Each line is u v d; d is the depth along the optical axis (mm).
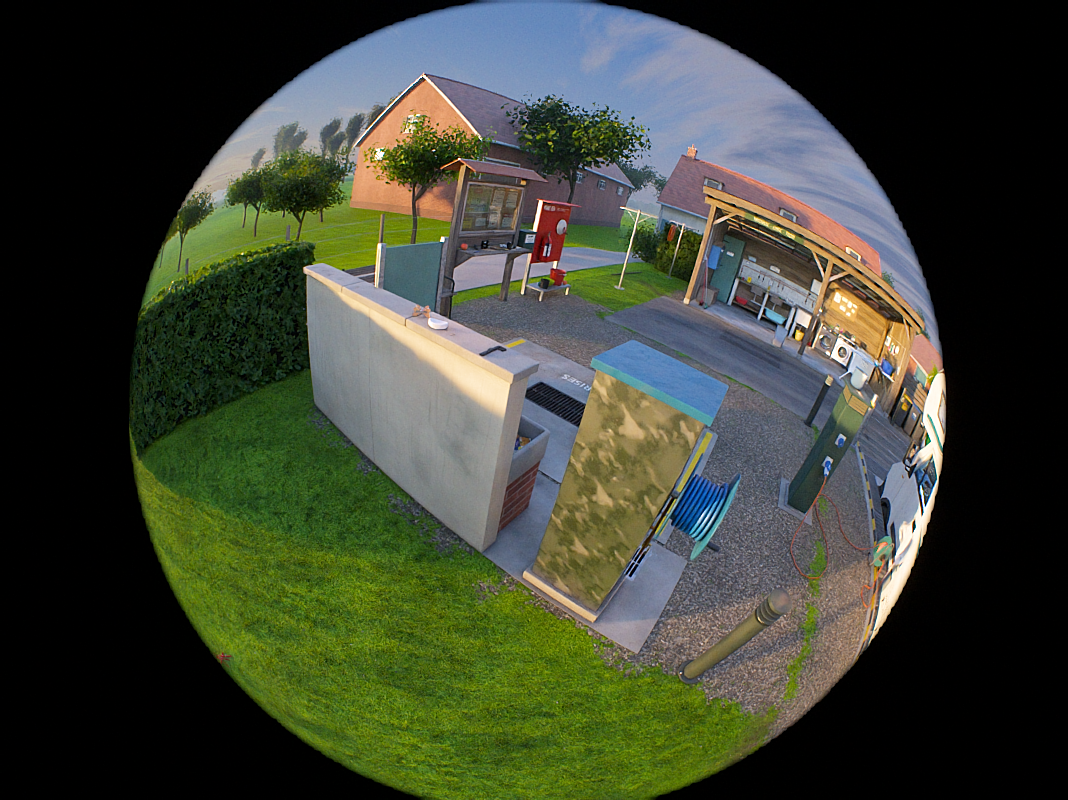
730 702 1381
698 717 1322
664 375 1353
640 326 6183
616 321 6118
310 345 2599
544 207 5573
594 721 1334
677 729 1266
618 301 7215
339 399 2546
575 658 1654
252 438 2385
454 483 2014
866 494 3317
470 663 1537
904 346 5481
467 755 1074
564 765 1084
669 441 1289
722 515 1277
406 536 2110
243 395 2757
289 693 1018
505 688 1452
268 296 2627
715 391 1352
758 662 1612
